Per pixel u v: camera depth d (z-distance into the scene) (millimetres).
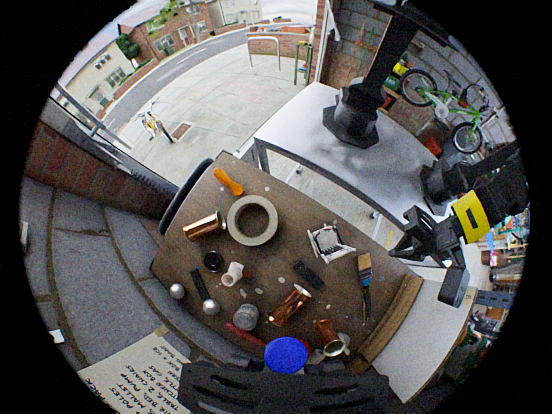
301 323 272
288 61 1997
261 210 333
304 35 1315
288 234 319
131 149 1659
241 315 240
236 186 327
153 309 205
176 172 1416
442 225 106
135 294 196
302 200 333
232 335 269
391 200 306
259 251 314
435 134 932
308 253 308
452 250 81
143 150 1597
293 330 268
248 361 79
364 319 255
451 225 90
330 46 825
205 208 342
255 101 1606
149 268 312
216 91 1770
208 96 1749
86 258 124
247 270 306
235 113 1564
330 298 282
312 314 276
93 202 250
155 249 432
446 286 65
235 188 326
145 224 516
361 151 340
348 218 1208
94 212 233
